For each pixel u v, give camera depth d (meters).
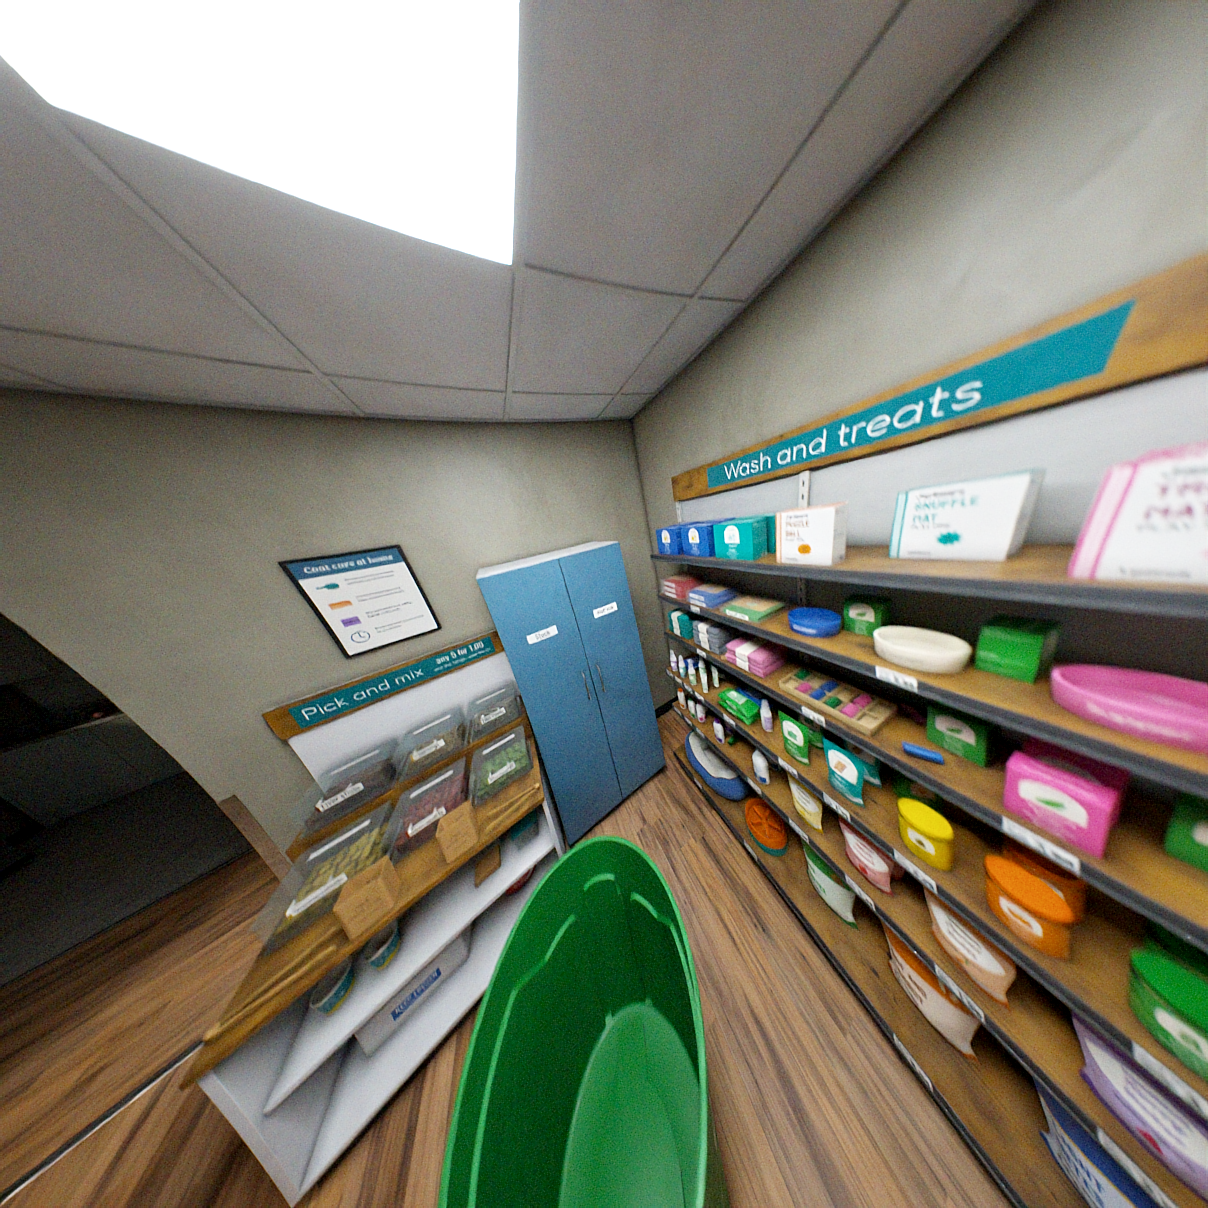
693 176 0.676
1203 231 0.582
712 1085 1.159
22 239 0.678
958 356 0.756
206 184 0.591
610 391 1.471
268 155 0.546
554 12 0.474
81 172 0.585
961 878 0.855
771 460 1.086
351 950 1.084
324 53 0.467
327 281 0.745
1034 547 0.699
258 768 1.404
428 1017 1.370
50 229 0.660
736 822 1.608
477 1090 0.836
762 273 0.989
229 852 2.528
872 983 1.173
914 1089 1.124
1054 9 0.645
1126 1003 0.715
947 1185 1.032
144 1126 1.503
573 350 1.088
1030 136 0.666
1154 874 0.645
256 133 0.526
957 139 0.723
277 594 1.312
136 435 1.136
